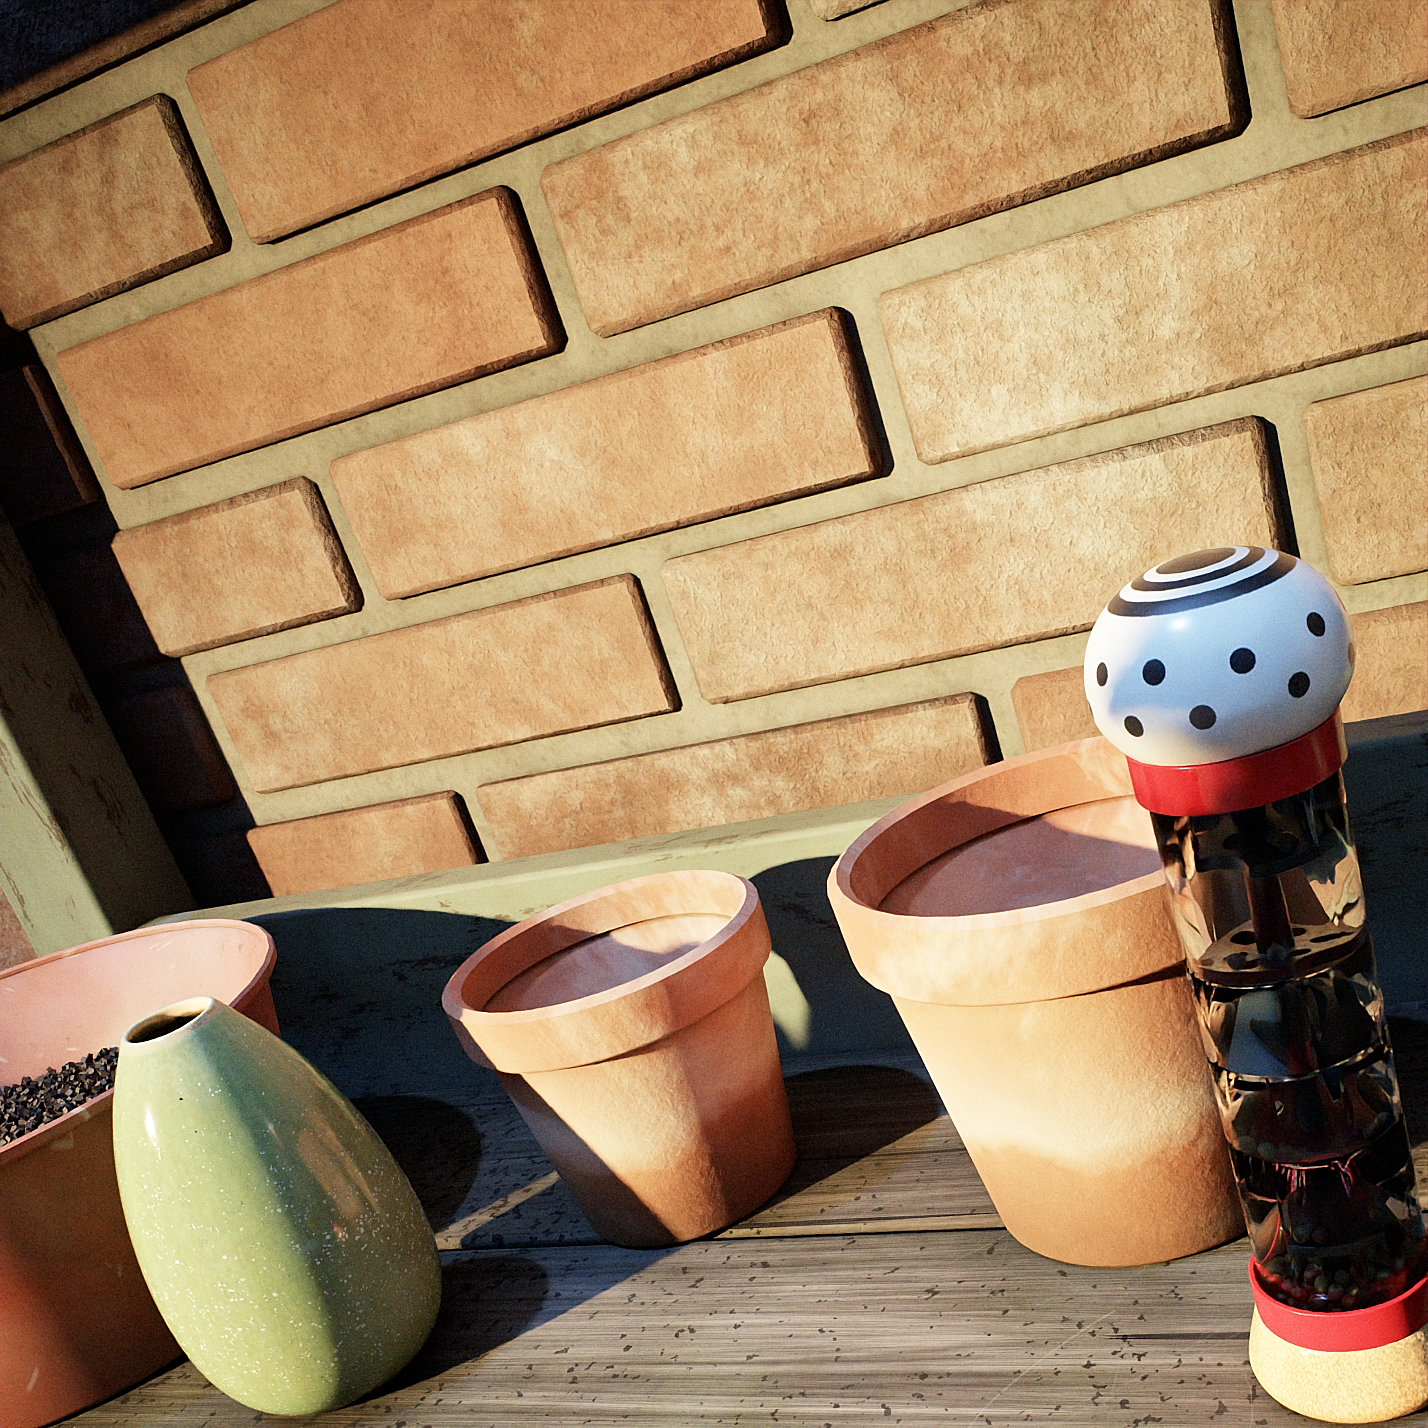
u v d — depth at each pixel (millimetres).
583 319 631
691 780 704
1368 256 528
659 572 666
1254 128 526
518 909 680
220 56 624
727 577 653
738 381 613
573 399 639
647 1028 509
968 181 556
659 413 630
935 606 629
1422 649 579
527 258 623
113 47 634
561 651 698
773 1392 469
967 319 579
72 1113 527
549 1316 541
